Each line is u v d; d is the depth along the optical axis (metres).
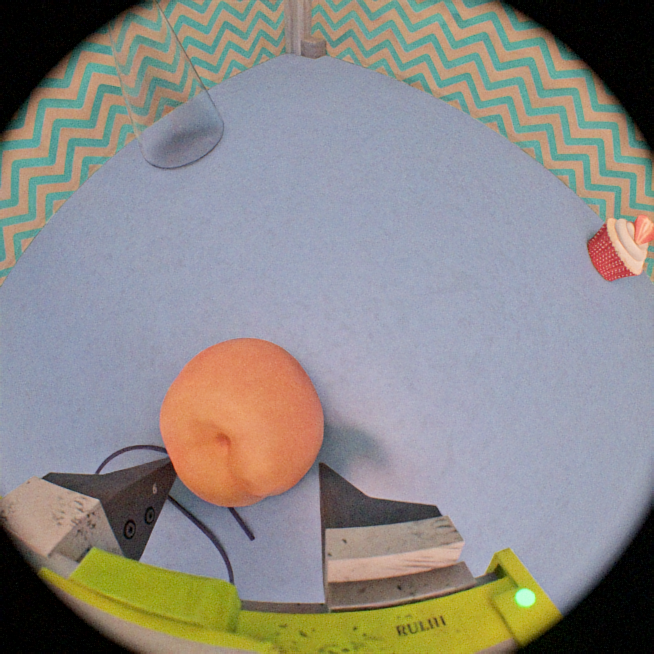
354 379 0.167
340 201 0.204
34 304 0.173
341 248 0.192
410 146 0.229
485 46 0.169
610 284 0.199
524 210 0.215
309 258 0.189
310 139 0.226
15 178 0.137
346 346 0.173
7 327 0.166
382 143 0.228
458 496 0.148
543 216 0.215
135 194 0.205
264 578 0.130
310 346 0.172
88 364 0.162
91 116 0.169
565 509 0.141
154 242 0.190
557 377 0.171
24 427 0.144
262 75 0.266
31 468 0.135
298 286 0.183
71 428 0.149
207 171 0.212
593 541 0.129
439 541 0.055
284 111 0.239
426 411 0.163
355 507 0.076
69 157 0.179
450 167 0.223
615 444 0.154
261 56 0.270
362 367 0.170
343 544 0.057
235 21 0.198
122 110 0.193
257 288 0.182
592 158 0.184
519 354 0.175
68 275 0.182
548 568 0.127
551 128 0.197
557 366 0.173
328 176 0.212
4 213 0.145
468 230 0.202
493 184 0.221
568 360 0.175
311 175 0.211
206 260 0.187
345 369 0.169
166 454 0.150
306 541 0.139
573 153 0.199
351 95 0.253
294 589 0.129
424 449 0.156
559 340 0.179
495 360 0.173
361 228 0.197
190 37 0.180
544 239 0.207
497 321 0.181
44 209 0.188
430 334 0.177
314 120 0.235
